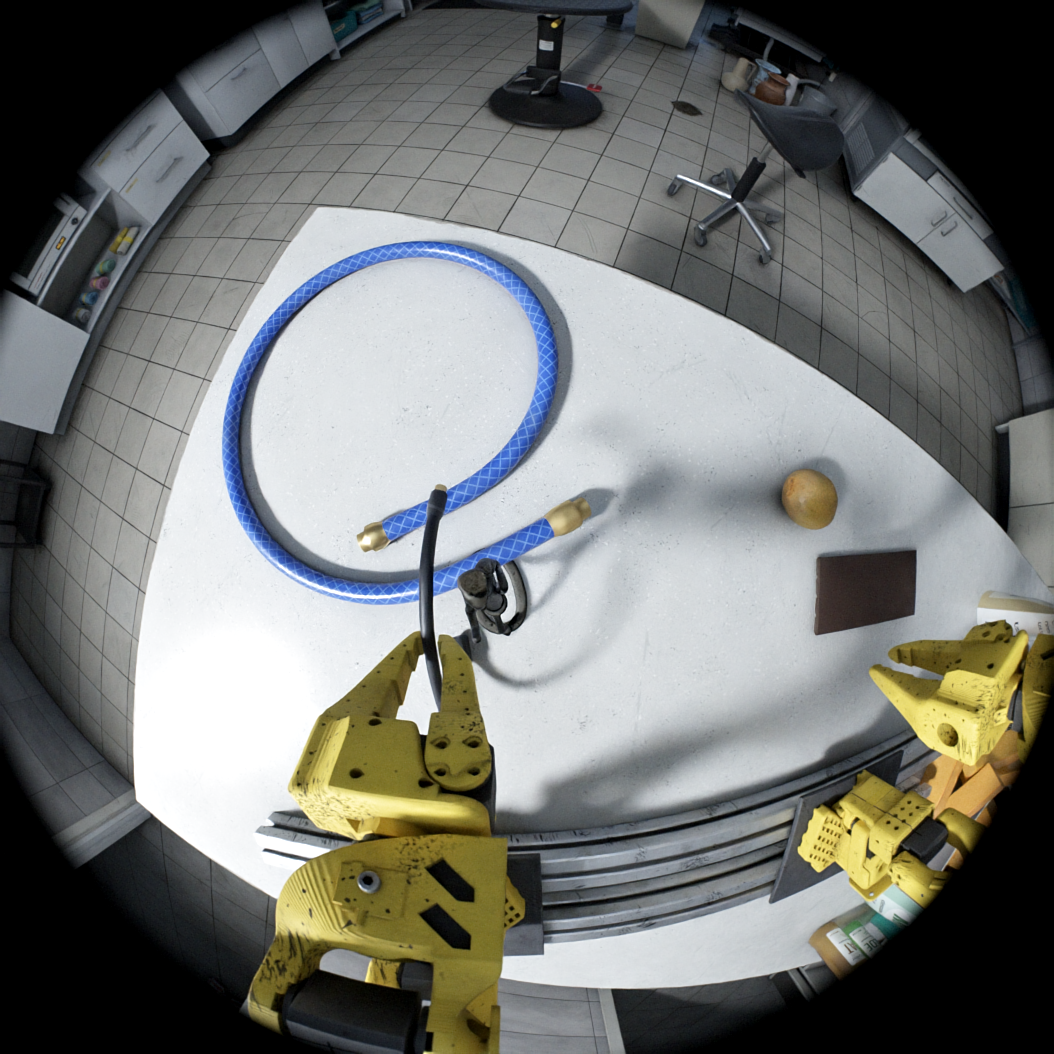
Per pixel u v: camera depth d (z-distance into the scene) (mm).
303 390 307
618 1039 632
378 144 1194
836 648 295
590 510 284
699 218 1169
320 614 297
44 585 1080
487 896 75
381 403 306
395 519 283
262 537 286
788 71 1194
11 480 831
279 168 1193
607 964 272
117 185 749
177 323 1146
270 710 291
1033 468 847
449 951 60
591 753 291
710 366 309
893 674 153
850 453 305
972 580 298
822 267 1165
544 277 313
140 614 1080
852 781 241
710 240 1163
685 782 288
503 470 289
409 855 84
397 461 304
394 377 308
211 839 280
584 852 253
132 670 1066
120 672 1065
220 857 279
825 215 1188
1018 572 298
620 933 239
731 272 1155
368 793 93
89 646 1068
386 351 309
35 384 835
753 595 298
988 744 78
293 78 1133
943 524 302
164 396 1127
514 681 294
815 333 1144
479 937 65
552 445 304
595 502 302
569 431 305
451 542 300
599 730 292
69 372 1006
